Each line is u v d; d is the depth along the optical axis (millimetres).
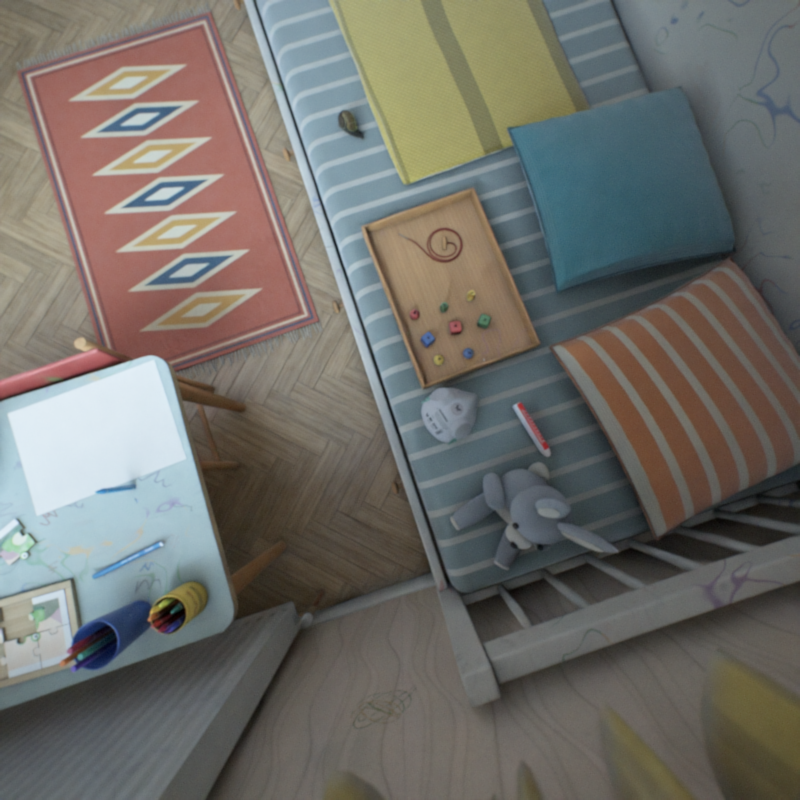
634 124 712
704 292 697
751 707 226
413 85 839
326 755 563
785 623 529
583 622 553
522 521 563
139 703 714
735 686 238
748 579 549
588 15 866
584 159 708
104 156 1297
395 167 829
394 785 475
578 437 762
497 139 823
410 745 528
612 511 746
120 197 1281
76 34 1355
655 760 210
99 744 620
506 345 777
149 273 1251
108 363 776
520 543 580
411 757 508
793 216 683
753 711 224
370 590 1143
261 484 1179
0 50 1350
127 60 1336
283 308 1235
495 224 813
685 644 547
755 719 222
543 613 745
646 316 698
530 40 850
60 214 1275
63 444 736
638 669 529
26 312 1244
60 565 711
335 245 947
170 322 1232
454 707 572
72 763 583
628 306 791
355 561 1152
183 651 912
